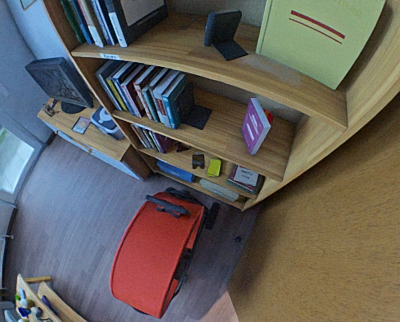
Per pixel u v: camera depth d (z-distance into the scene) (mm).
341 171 443
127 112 711
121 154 994
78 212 1354
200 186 1346
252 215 1341
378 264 180
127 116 703
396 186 208
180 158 1021
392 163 235
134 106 630
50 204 1374
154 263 564
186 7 407
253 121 521
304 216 576
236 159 623
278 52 303
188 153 1032
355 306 173
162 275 549
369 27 137
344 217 351
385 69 152
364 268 210
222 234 1295
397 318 59
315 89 296
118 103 674
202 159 1016
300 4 188
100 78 532
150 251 584
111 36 343
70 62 931
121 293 565
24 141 1330
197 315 1064
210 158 1018
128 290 551
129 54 343
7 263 1065
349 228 314
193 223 688
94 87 557
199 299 1114
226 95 720
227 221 1330
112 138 1037
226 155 629
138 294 545
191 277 1179
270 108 672
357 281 209
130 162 1100
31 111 1238
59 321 648
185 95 593
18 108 1063
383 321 85
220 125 675
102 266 1192
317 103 282
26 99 1118
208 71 310
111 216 1347
